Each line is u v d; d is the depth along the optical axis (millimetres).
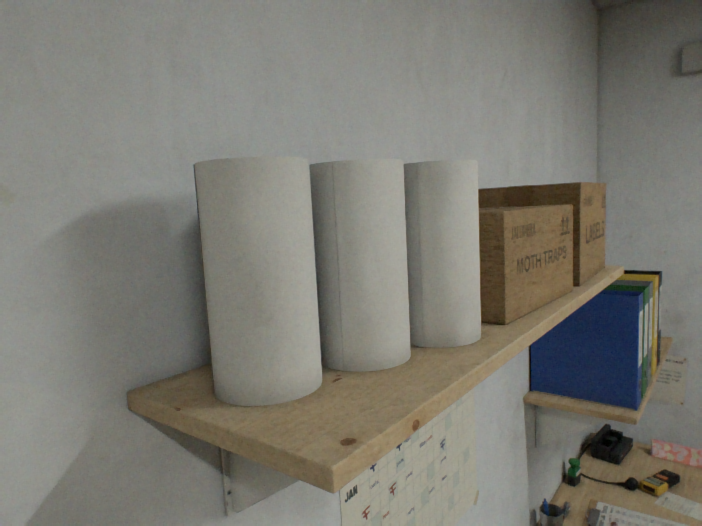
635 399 1355
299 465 361
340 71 770
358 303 525
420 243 596
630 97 2057
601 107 2127
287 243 449
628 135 2079
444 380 496
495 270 695
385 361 537
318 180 526
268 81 654
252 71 632
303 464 358
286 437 390
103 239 491
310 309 476
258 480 583
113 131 495
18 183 431
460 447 1156
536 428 1596
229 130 607
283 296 450
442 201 583
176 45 546
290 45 683
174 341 557
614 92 2090
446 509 1109
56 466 463
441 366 538
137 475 527
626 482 1804
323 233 530
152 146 528
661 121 2002
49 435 458
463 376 505
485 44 1194
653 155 2033
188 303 569
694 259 1992
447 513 1114
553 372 1483
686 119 1951
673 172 1999
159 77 532
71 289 469
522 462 1511
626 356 1355
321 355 561
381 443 388
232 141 611
